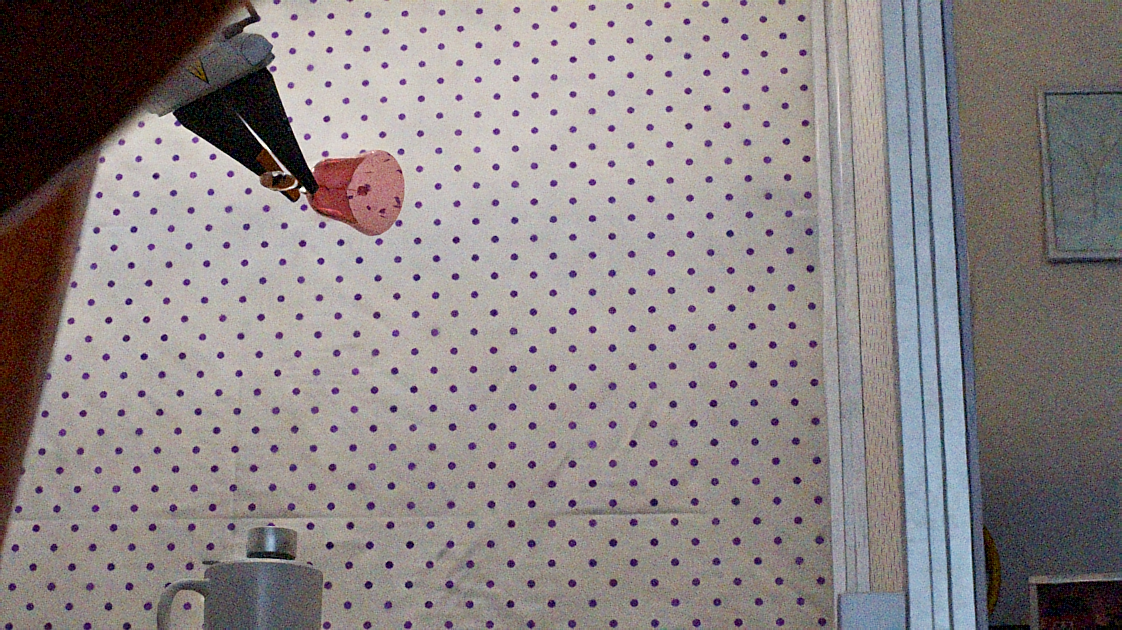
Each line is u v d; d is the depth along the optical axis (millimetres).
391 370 2625
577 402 2591
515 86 2729
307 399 2623
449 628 2518
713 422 2568
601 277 2638
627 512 2543
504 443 2583
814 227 2634
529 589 2524
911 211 1442
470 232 2672
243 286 2676
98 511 2601
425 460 2585
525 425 2588
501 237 2666
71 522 2600
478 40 2754
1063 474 3258
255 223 2702
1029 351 3322
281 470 2597
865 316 2442
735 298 2614
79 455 2626
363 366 2629
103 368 2659
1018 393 3302
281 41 2778
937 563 1375
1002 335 3333
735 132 2682
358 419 2609
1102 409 3285
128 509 2599
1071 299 3343
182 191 2724
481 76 2737
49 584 2578
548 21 2753
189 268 2691
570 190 2678
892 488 2073
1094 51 3472
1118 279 3348
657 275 2632
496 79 2734
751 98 2695
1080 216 3373
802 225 2636
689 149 2681
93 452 2626
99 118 415
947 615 1364
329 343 2643
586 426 2580
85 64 391
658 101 2705
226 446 2613
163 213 2717
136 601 2562
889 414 2092
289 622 1634
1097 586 3040
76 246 884
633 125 2697
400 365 2626
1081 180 3391
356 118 2735
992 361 3321
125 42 383
